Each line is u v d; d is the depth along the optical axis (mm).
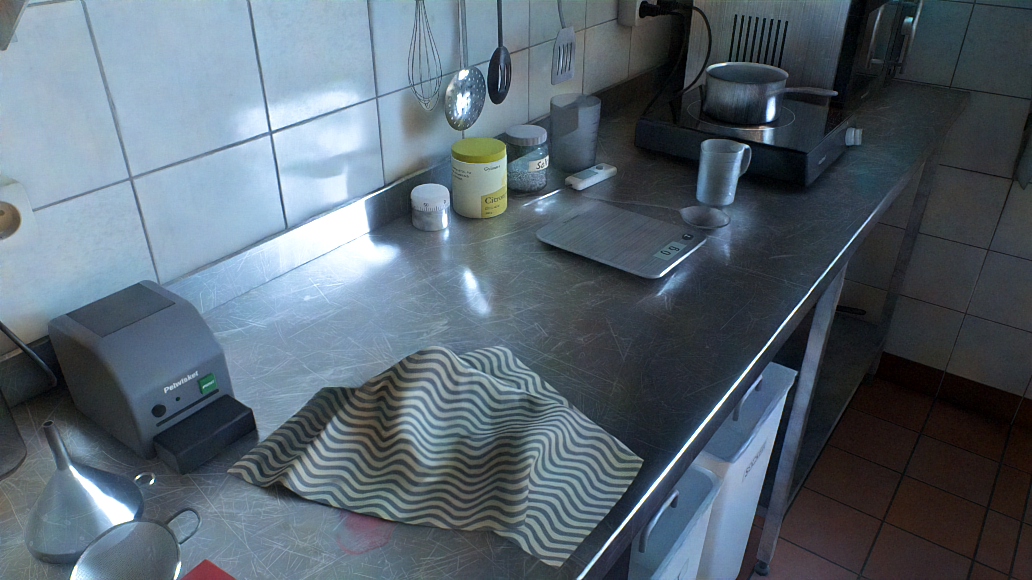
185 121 934
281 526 709
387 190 1235
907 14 1857
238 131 998
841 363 2117
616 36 1702
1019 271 2024
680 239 1171
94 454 791
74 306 892
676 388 886
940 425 2198
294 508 728
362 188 1211
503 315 1020
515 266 1135
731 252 1174
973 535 1854
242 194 1032
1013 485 1996
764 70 1546
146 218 931
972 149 1971
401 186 1259
